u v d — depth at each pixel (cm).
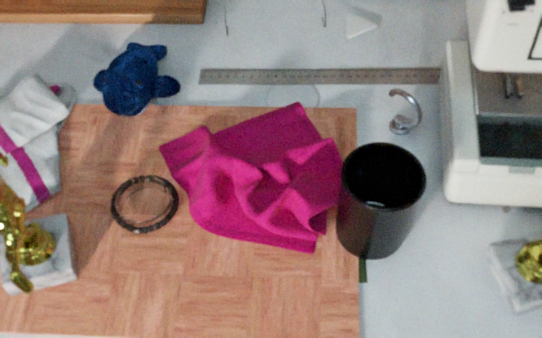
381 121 85.7
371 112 86.6
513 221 77.0
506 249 72.2
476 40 64.9
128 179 80.5
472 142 72.7
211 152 78.4
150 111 88.0
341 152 83.0
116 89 83.8
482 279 73.3
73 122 87.5
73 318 72.7
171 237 77.5
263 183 80.8
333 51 92.7
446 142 77.1
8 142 84.2
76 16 96.7
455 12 95.7
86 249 77.2
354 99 87.9
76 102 89.8
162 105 88.4
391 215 67.0
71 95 89.9
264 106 87.9
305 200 75.2
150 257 76.3
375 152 71.6
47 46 95.8
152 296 73.6
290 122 85.5
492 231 76.4
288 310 72.0
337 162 81.7
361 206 67.0
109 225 78.8
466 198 76.0
